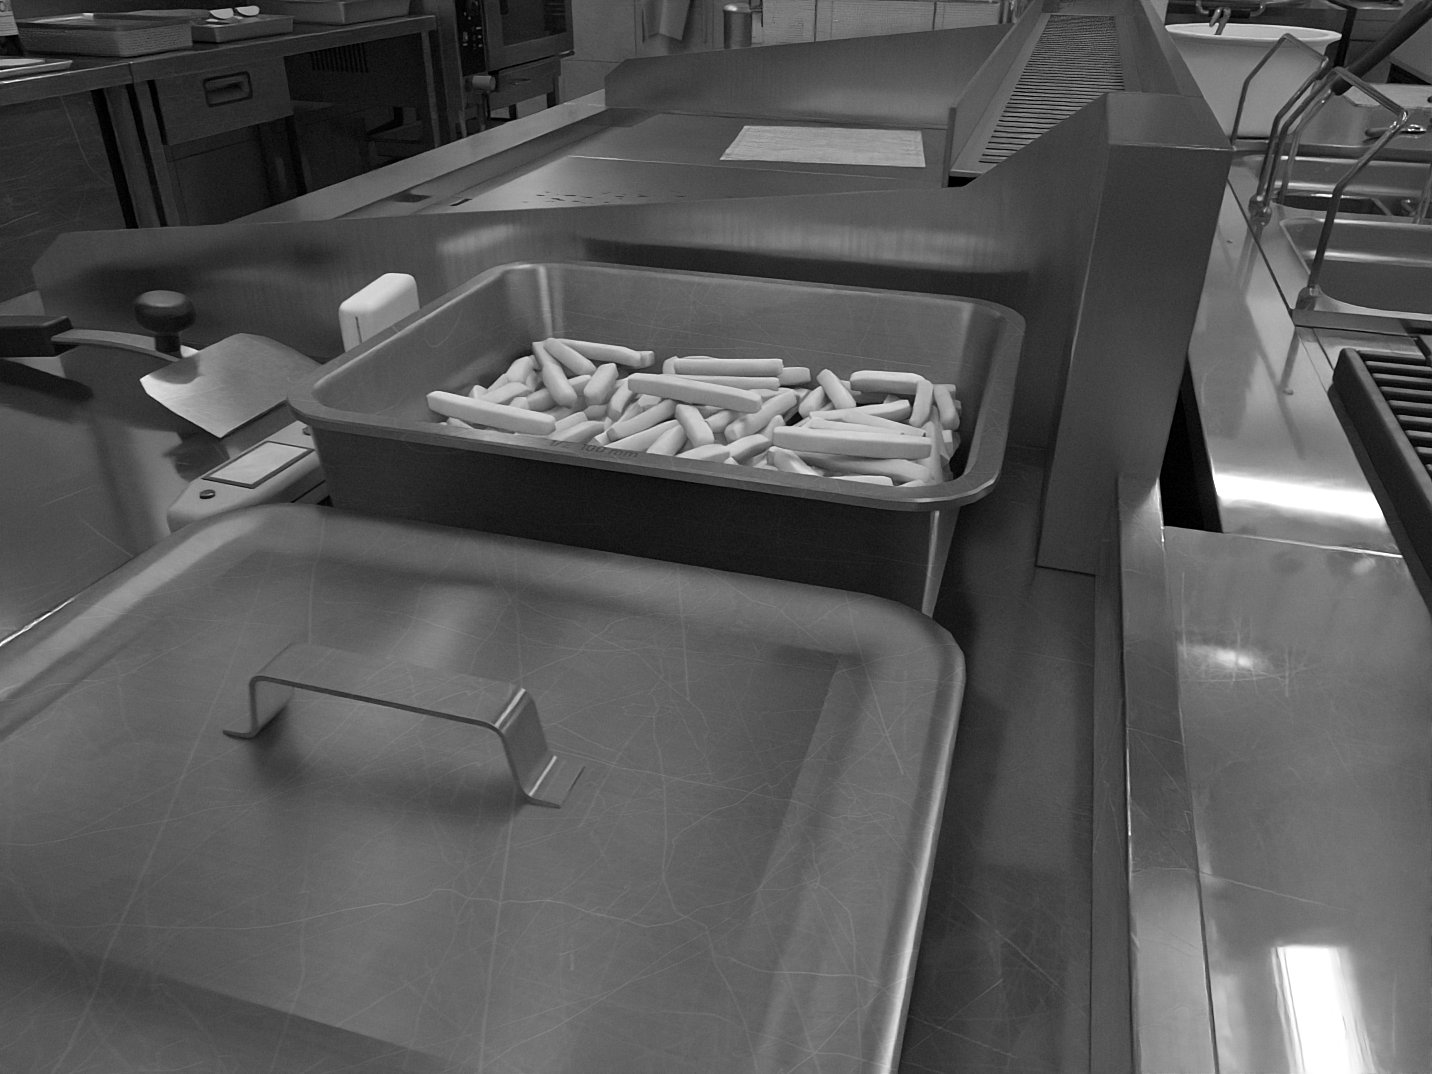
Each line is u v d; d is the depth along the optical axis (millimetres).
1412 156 1596
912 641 391
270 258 794
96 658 381
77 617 399
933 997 343
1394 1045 346
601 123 1837
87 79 2241
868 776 333
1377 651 532
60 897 286
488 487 489
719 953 273
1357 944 380
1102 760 407
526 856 300
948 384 635
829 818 317
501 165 1530
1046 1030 333
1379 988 365
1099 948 340
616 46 5608
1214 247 1172
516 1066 246
